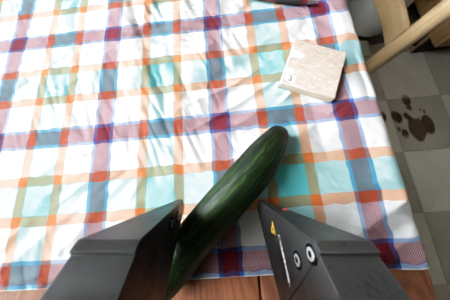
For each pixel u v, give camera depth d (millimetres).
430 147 886
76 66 223
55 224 178
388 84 979
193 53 217
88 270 59
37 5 254
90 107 208
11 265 172
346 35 206
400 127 919
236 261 160
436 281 754
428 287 148
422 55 1008
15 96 218
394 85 976
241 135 188
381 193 164
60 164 193
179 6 236
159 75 213
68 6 249
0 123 210
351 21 210
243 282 157
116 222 175
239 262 160
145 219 92
